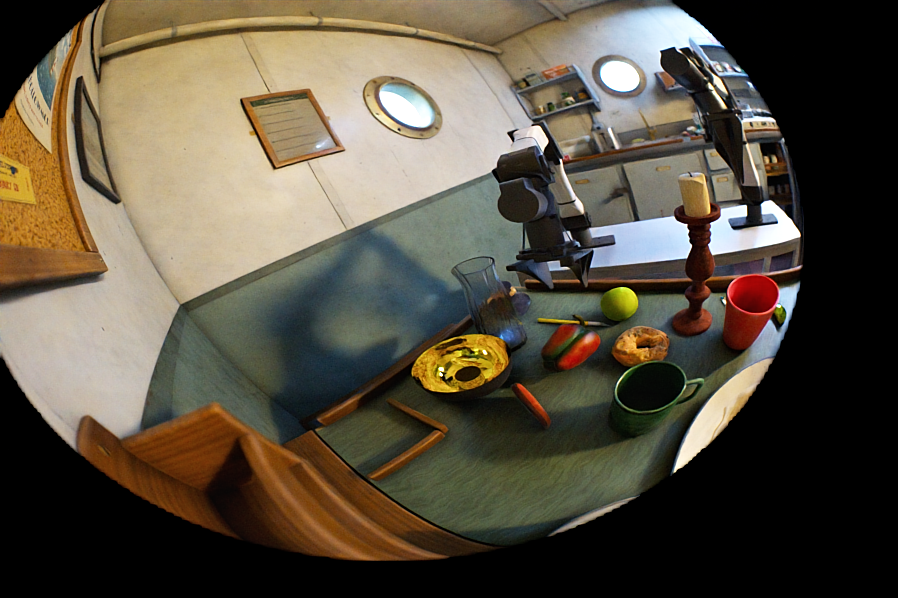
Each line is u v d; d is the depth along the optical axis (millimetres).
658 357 231
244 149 784
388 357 989
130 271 378
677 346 239
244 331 734
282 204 844
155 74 587
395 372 458
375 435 323
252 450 85
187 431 84
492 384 307
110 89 496
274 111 832
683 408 135
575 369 319
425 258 1129
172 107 643
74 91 232
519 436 240
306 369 816
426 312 1107
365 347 944
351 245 960
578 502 84
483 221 1355
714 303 251
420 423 328
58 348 83
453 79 1413
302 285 853
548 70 1551
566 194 633
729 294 183
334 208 937
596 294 478
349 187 977
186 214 680
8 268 53
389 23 1161
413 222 1114
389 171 1078
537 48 1543
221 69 725
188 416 91
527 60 1681
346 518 59
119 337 193
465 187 1304
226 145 752
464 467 215
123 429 81
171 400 186
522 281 768
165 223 644
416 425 326
